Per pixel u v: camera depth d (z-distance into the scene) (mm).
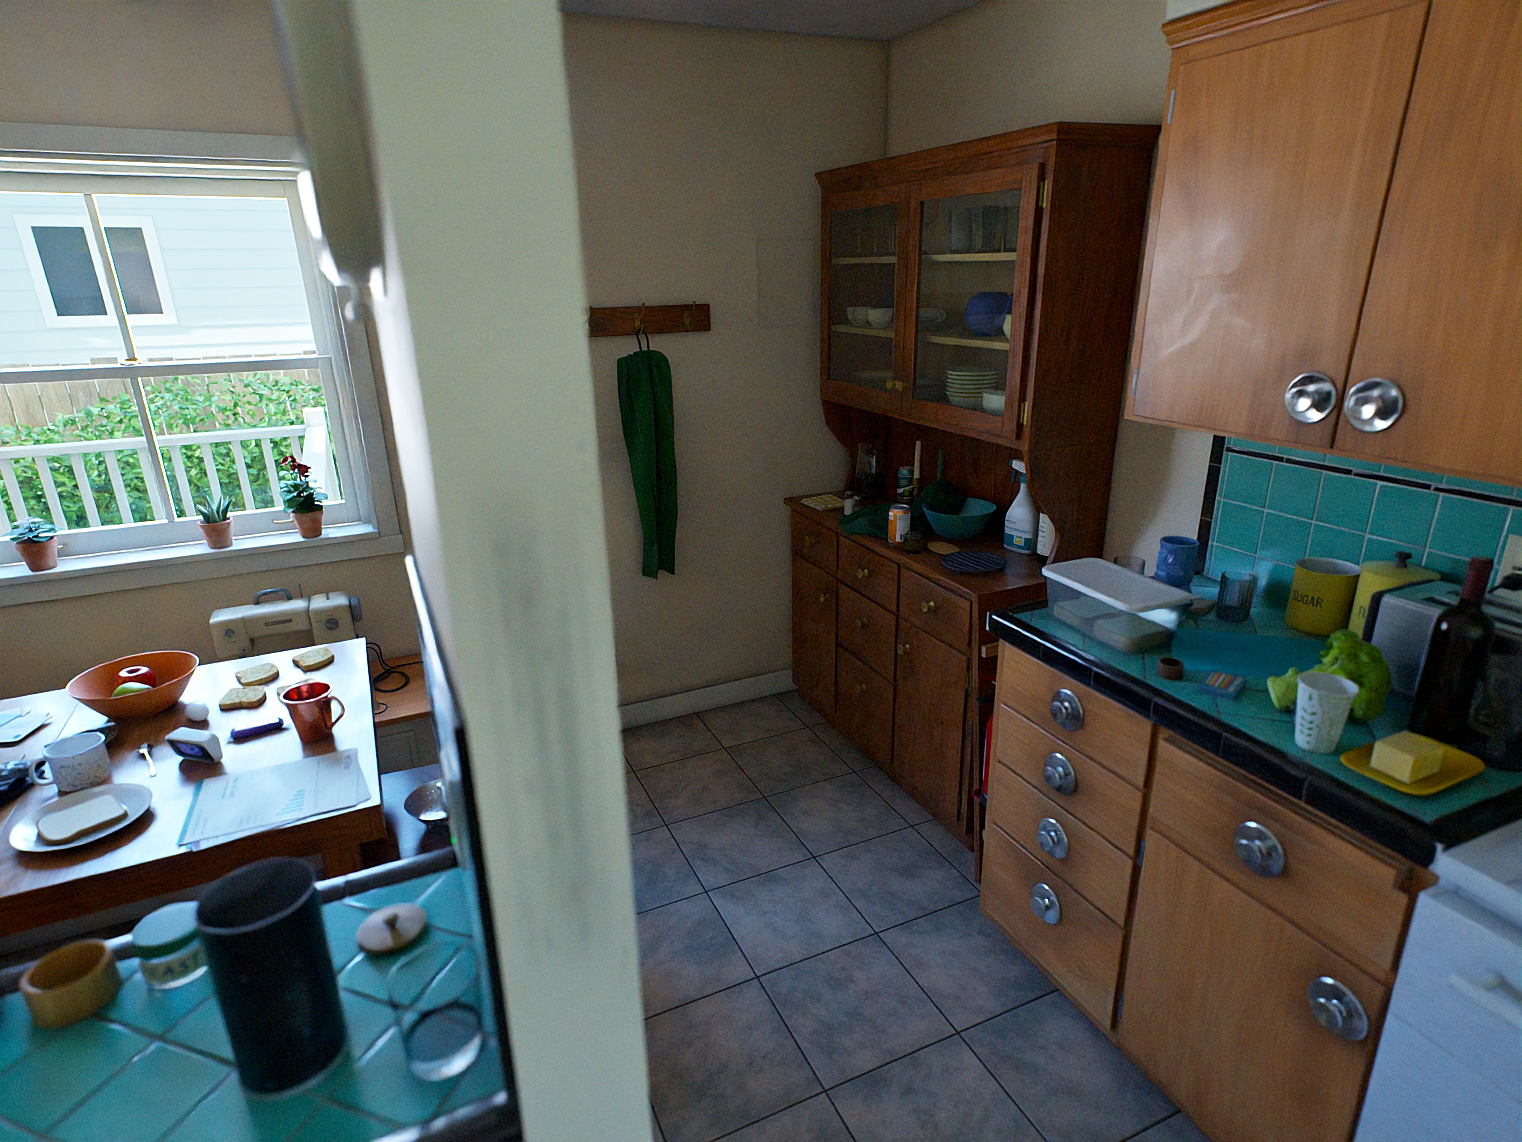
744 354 3120
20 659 2503
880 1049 1981
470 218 580
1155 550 2314
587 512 672
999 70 2560
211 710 1981
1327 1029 1408
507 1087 806
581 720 725
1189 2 1646
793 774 3036
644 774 3057
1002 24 2523
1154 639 1792
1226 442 2070
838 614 3088
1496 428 1330
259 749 1814
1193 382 1777
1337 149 1470
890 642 2773
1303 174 1524
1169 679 1653
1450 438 1385
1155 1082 1789
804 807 2851
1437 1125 1217
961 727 2492
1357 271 1469
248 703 1987
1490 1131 1157
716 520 3271
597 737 736
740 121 2875
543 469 649
